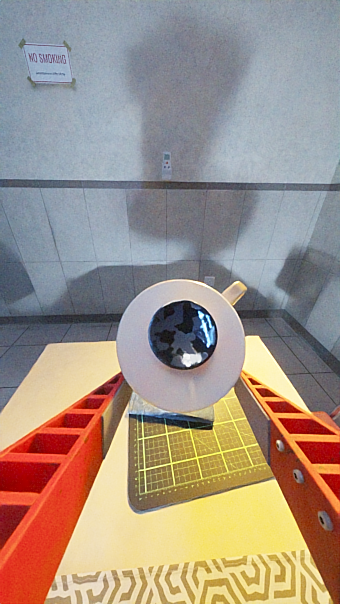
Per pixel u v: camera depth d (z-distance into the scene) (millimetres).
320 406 1204
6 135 1195
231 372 123
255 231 1582
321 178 1420
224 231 1566
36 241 1514
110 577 253
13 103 1127
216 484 332
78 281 1702
